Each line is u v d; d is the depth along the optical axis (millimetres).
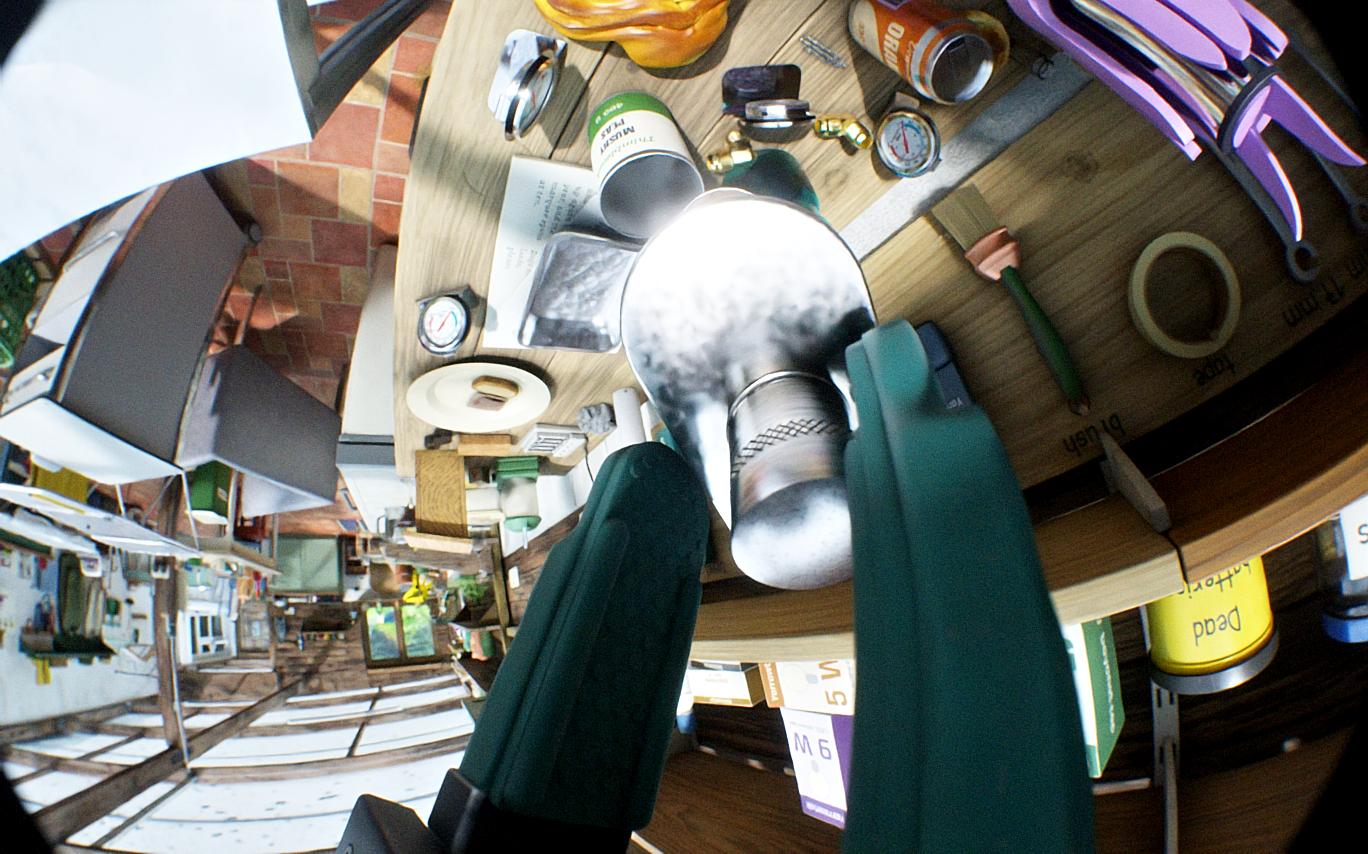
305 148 751
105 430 345
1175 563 79
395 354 490
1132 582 93
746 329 70
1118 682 128
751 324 70
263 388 1070
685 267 66
